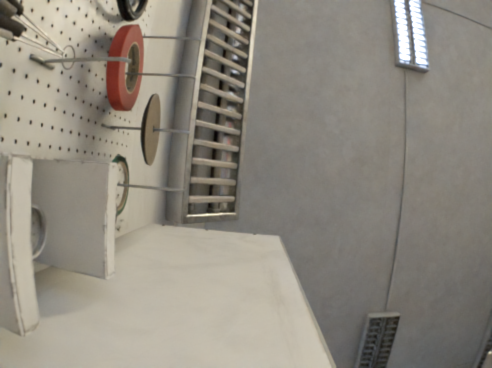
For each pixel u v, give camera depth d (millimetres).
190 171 1010
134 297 345
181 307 339
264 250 685
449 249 2323
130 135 641
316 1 2173
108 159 543
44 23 284
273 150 2114
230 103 1230
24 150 295
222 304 363
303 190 2166
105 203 304
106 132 523
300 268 2174
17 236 160
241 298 390
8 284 149
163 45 836
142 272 444
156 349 237
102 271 304
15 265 155
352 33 2243
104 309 294
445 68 2323
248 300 385
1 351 155
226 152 1230
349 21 2238
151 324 283
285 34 2120
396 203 2323
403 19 2252
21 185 164
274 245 746
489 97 2323
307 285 2190
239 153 1216
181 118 1020
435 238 2323
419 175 2323
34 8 254
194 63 1003
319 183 2191
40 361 167
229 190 1229
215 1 1081
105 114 510
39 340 195
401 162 2323
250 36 1216
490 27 2307
